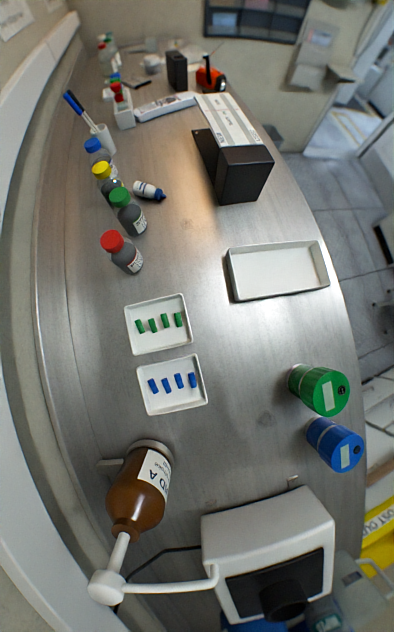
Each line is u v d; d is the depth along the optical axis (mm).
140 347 300
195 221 334
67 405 242
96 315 310
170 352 302
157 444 263
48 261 273
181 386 281
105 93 402
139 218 283
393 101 1318
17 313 205
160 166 353
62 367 258
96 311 311
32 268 239
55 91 292
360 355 1175
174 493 267
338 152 1448
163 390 291
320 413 205
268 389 294
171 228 332
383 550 296
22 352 200
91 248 327
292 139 1272
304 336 306
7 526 76
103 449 278
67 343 287
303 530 172
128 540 121
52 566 85
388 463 412
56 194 309
